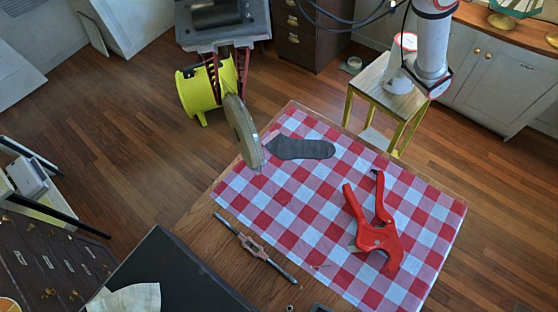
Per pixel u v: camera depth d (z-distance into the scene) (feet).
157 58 8.142
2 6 6.750
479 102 5.535
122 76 7.903
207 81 5.686
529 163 5.498
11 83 7.478
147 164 6.223
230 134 6.445
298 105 2.841
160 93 7.335
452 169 5.595
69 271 3.104
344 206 2.283
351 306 1.903
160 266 1.789
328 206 2.293
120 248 5.268
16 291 2.146
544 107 4.618
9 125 7.368
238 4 1.089
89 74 8.171
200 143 6.389
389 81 3.477
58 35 8.239
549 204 5.008
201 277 1.742
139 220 5.552
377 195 2.228
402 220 2.181
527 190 5.198
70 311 2.492
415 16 5.075
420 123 6.228
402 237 2.114
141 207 5.697
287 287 2.008
